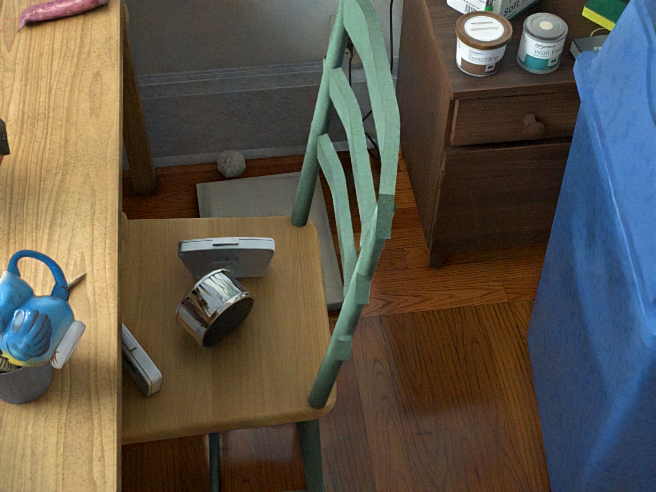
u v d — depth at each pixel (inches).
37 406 38.59
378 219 38.67
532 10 67.62
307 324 55.07
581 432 58.23
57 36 53.46
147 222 59.80
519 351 75.06
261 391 52.22
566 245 61.45
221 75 80.90
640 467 55.73
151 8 75.13
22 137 48.34
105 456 37.23
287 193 83.74
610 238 51.53
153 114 82.85
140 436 50.71
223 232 59.37
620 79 49.82
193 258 55.44
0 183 46.32
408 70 77.12
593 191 54.75
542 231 75.44
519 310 77.56
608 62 51.58
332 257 79.29
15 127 48.79
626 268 46.09
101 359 40.04
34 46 52.88
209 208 82.53
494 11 64.94
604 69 52.02
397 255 81.03
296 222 59.43
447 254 81.17
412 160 79.15
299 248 58.63
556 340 64.70
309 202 58.27
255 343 54.20
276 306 55.85
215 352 53.78
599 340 53.93
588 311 56.29
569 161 59.97
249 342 54.23
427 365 74.13
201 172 86.86
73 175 46.71
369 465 68.72
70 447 37.45
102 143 48.13
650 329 43.15
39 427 37.99
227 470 68.33
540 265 80.54
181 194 85.12
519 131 66.13
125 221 48.35
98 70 51.66
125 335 50.79
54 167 47.04
